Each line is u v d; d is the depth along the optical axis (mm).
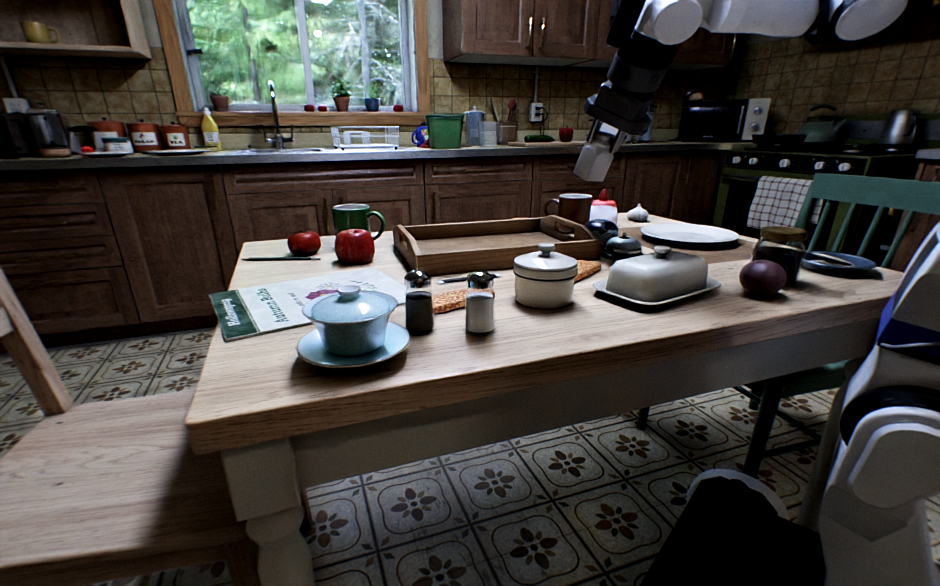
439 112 2823
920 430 525
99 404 936
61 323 2038
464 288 760
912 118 2258
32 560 597
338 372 501
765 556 892
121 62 2248
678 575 834
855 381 639
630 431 1514
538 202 2607
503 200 2534
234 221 2125
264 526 512
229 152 2158
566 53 2618
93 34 2168
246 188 2094
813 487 952
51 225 1908
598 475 1324
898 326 548
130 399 952
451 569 1046
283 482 491
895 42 2466
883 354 567
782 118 3073
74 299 2023
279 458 479
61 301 2010
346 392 463
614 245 916
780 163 2430
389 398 477
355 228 993
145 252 2056
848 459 588
